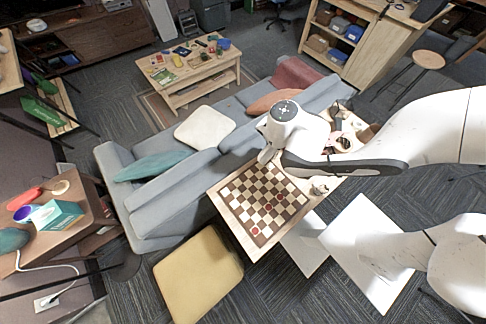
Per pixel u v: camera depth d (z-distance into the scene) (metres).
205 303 0.884
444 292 0.340
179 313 0.862
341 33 2.002
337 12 2.079
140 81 2.261
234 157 0.881
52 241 0.843
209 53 1.821
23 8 1.721
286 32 2.897
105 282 1.244
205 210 1.015
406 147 0.235
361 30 1.873
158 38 2.745
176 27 2.859
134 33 2.258
